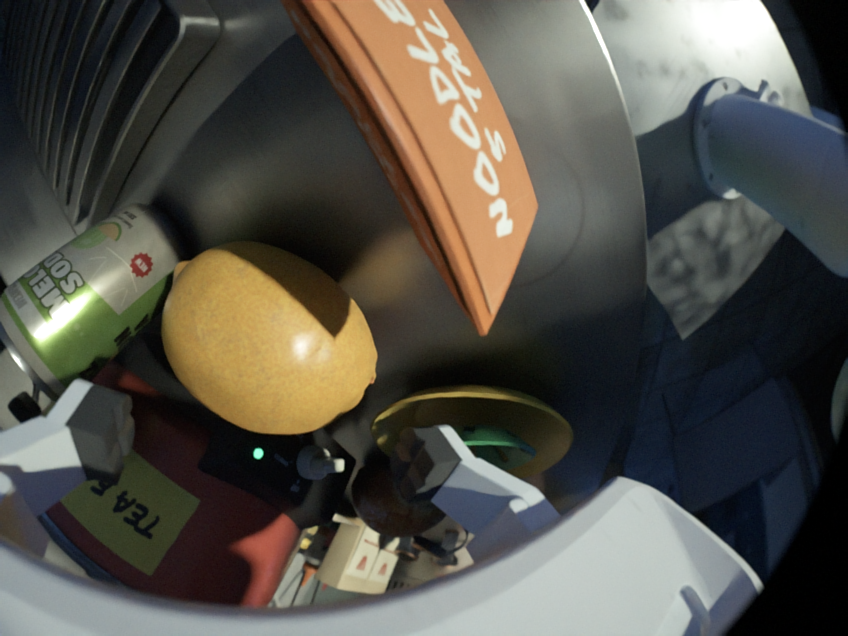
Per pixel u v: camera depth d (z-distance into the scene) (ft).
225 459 0.443
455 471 0.208
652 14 0.269
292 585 1.536
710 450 1.343
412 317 0.422
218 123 0.359
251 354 0.273
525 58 0.193
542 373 0.384
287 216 0.406
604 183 0.219
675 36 0.258
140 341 0.694
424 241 0.252
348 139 0.313
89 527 0.269
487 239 0.178
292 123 0.324
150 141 0.423
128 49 0.256
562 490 0.576
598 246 0.255
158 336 0.699
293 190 0.378
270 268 0.315
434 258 0.235
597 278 0.274
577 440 0.436
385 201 0.339
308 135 0.327
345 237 0.390
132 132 0.353
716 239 0.458
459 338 0.410
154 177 0.468
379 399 0.579
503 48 0.196
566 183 0.241
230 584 0.351
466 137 0.170
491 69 0.214
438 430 0.248
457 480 0.205
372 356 0.350
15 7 0.238
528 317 0.345
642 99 0.441
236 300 0.284
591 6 0.384
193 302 0.288
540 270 0.304
